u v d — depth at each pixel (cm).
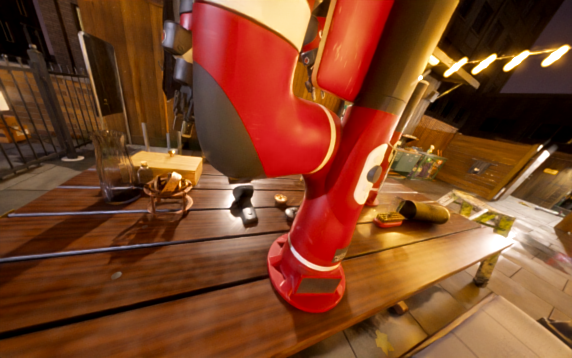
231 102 14.3
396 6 18.0
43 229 33.4
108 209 42.0
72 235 33.7
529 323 71.7
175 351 22.6
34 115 204.5
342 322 30.8
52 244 31.2
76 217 37.7
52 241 31.7
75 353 20.4
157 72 226.4
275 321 28.5
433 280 46.0
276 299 31.8
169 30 30.1
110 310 24.9
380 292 38.6
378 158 23.7
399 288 40.9
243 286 32.6
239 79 13.3
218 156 17.7
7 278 25.2
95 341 21.7
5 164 148.5
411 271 47.2
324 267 30.8
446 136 564.3
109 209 42.1
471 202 141.5
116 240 35.0
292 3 11.7
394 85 19.7
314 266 30.8
